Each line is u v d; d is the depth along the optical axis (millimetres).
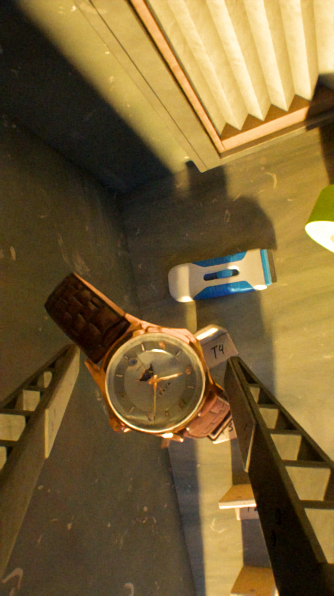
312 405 451
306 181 486
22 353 317
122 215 571
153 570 401
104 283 471
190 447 493
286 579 89
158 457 476
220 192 523
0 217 336
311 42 356
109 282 483
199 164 475
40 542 281
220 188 524
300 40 344
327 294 460
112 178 531
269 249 491
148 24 292
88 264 449
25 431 106
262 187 504
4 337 304
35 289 353
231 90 394
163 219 547
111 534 356
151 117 432
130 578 363
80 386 374
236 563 457
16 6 286
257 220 501
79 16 304
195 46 336
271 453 107
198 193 534
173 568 437
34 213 381
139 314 536
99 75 363
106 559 340
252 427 123
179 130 406
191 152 448
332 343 452
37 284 357
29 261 355
